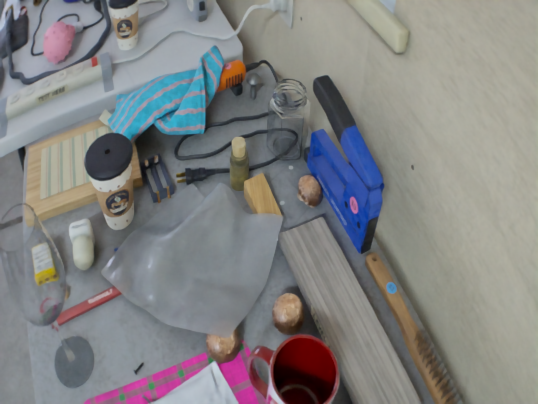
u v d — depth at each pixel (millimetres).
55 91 918
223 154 835
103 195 663
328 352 510
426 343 610
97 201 755
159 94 812
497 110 482
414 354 602
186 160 822
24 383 1281
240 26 991
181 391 563
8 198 1762
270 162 820
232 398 568
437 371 583
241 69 903
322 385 550
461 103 546
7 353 1333
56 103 918
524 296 487
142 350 602
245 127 881
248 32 1268
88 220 671
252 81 898
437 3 539
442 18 538
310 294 631
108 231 719
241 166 754
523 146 449
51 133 858
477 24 477
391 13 635
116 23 988
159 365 591
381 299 670
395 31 611
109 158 650
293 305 618
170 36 1078
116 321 625
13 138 860
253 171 813
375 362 569
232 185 781
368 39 722
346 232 741
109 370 579
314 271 655
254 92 922
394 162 733
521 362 501
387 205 782
